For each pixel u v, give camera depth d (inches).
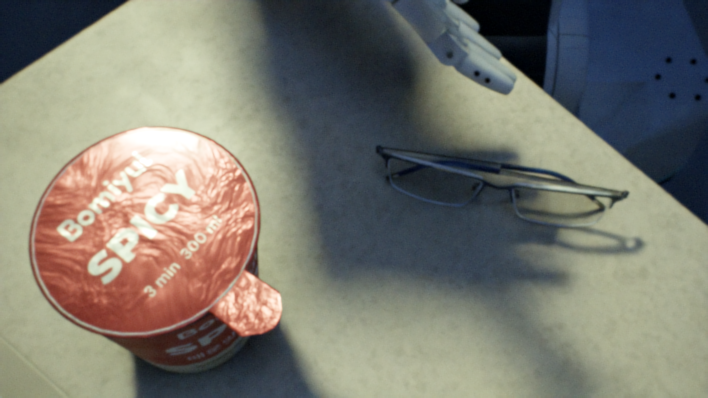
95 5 57.44
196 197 13.73
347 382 16.55
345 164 18.85
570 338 16.91
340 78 19.94
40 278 13.12
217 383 16.58
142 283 13.05
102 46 20.48
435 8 15.31
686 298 17.27
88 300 12.93
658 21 37.46
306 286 17.50
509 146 19.01
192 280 13.07
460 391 16.44
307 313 17.23
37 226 13.54
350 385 16.53
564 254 17.76
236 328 12.60
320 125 19.34
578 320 17.08
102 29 20.72
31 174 18.84
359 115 19.45
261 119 19.44
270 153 19.01
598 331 16.97
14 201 18.53
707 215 49.43
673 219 18.11
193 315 12.80
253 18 20.82
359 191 18.53
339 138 19.17
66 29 56.51
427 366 16.68
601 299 17.28
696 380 16.48
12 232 18.18
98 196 13.77
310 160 18.91
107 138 14.30
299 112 19.51
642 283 17.43
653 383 16.46
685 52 36.65
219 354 15.79
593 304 17.24
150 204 13.69
